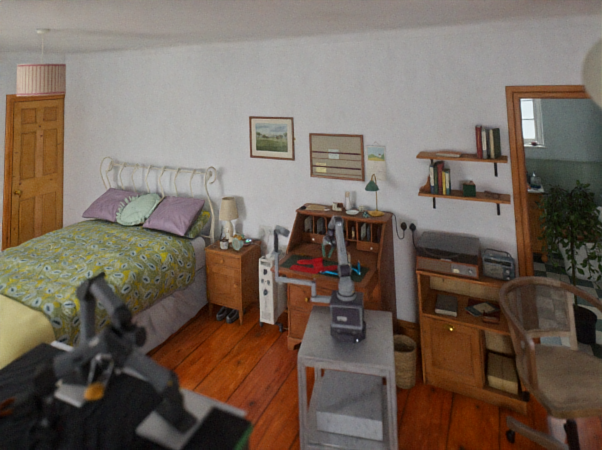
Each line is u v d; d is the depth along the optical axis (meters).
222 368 3.246
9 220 4.928
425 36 3.580
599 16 3.017
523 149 3.239
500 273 2.905
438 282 3.379
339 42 3.928
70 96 5.605
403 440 2.586
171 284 3.665
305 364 2.442
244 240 4.162
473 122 3.369
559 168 5.100
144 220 4.275
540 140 5.295
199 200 4.305
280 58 4.198
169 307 3.658
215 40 4.427
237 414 1.676
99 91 5.354
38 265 3.398
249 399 2.933
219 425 1.625
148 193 4.655
